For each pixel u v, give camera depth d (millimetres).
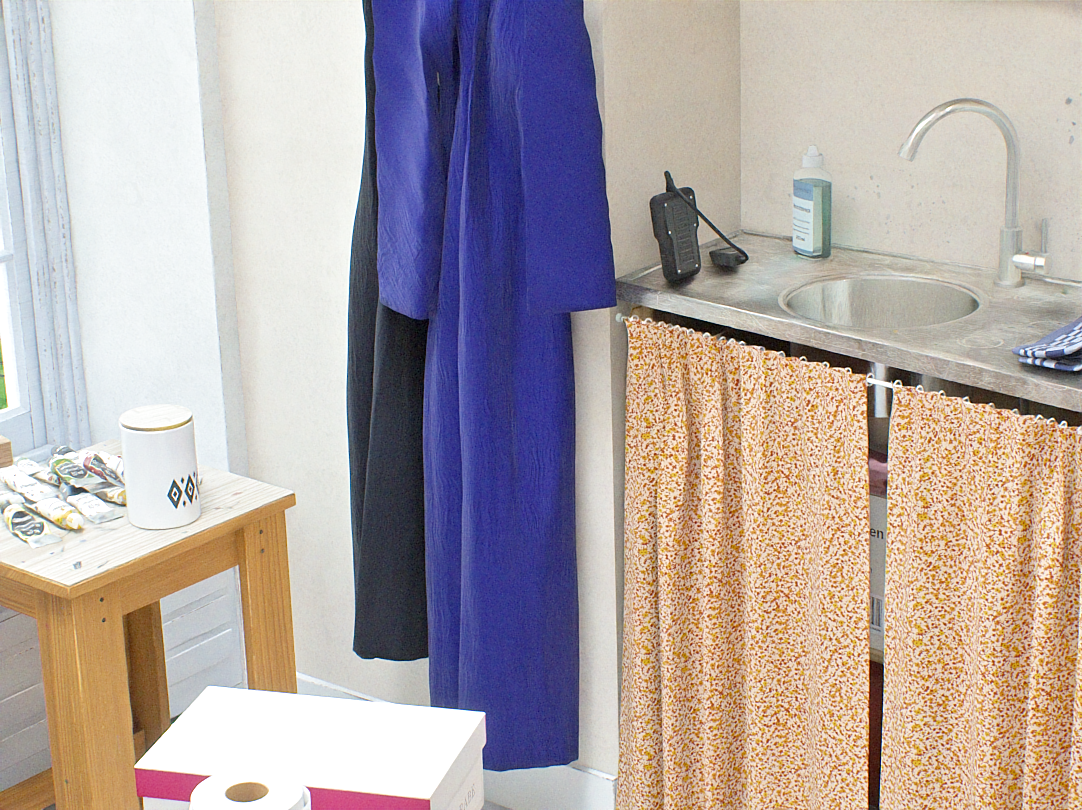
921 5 3400
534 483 3497
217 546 3335
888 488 3152
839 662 3276
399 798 2426
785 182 3626
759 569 3326
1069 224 3352
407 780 2453
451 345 3465
